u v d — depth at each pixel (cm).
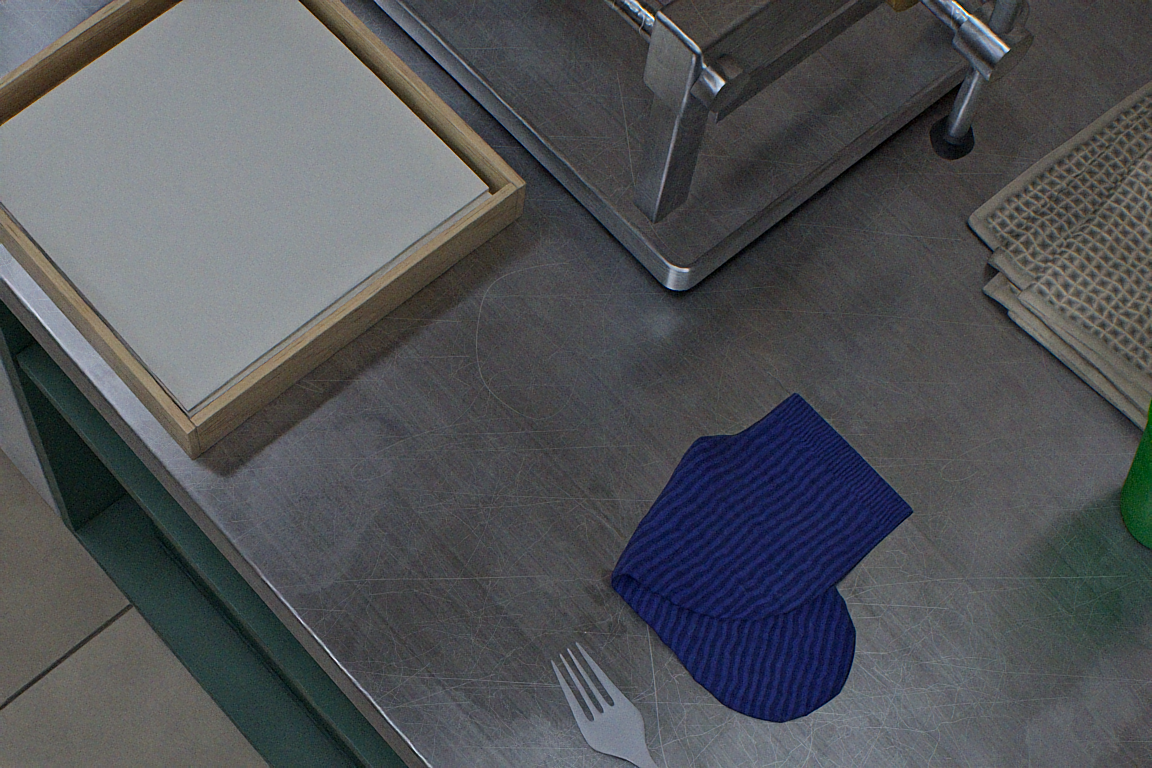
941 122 105.0
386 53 113.9
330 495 110.1
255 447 110.9
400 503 110.0
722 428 111.2
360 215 112.7
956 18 96.8
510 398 111.7
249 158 113.7
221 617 190.7
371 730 150.1
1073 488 110.2
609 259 114.1
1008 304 112.5
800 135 114.7
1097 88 117.6
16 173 113.6
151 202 113.0
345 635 107.9
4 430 188.1
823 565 108.2
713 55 94.5
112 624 203.1
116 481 190.6
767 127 114.8
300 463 110.7
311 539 109.4
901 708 106.7
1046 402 111.6
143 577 191.8
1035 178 115.2
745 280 113.7
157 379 110.3
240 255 112.0
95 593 204.0
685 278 110.3
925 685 107.1
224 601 154.1
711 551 107.9
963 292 113.6
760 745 106.2
